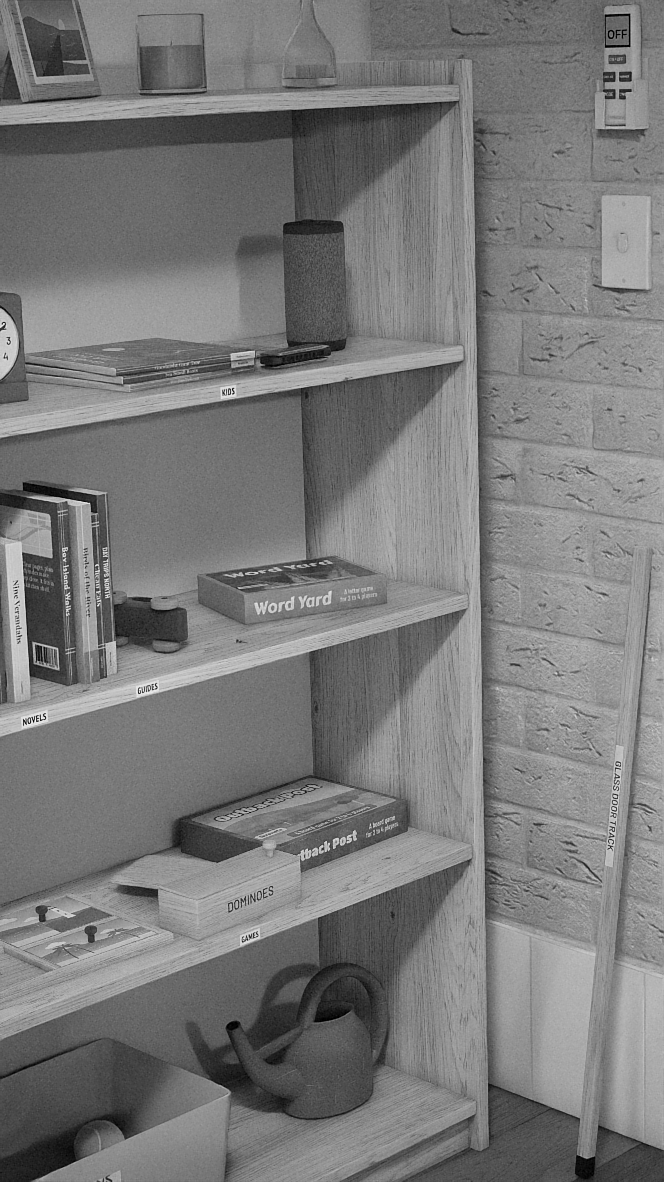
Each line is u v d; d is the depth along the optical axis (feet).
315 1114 10.209
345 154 9.894
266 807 10.204
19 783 9.535
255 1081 10.046
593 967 10.469
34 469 9.362
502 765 10.684
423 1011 10.511
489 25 9.953
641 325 9.673
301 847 9.788
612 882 9.962
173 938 9.126
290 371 8.977
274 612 9.465
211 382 8.741
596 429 9.933
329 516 10.365
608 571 10.029
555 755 10.449
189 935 9.123
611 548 9.994
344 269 9.513
